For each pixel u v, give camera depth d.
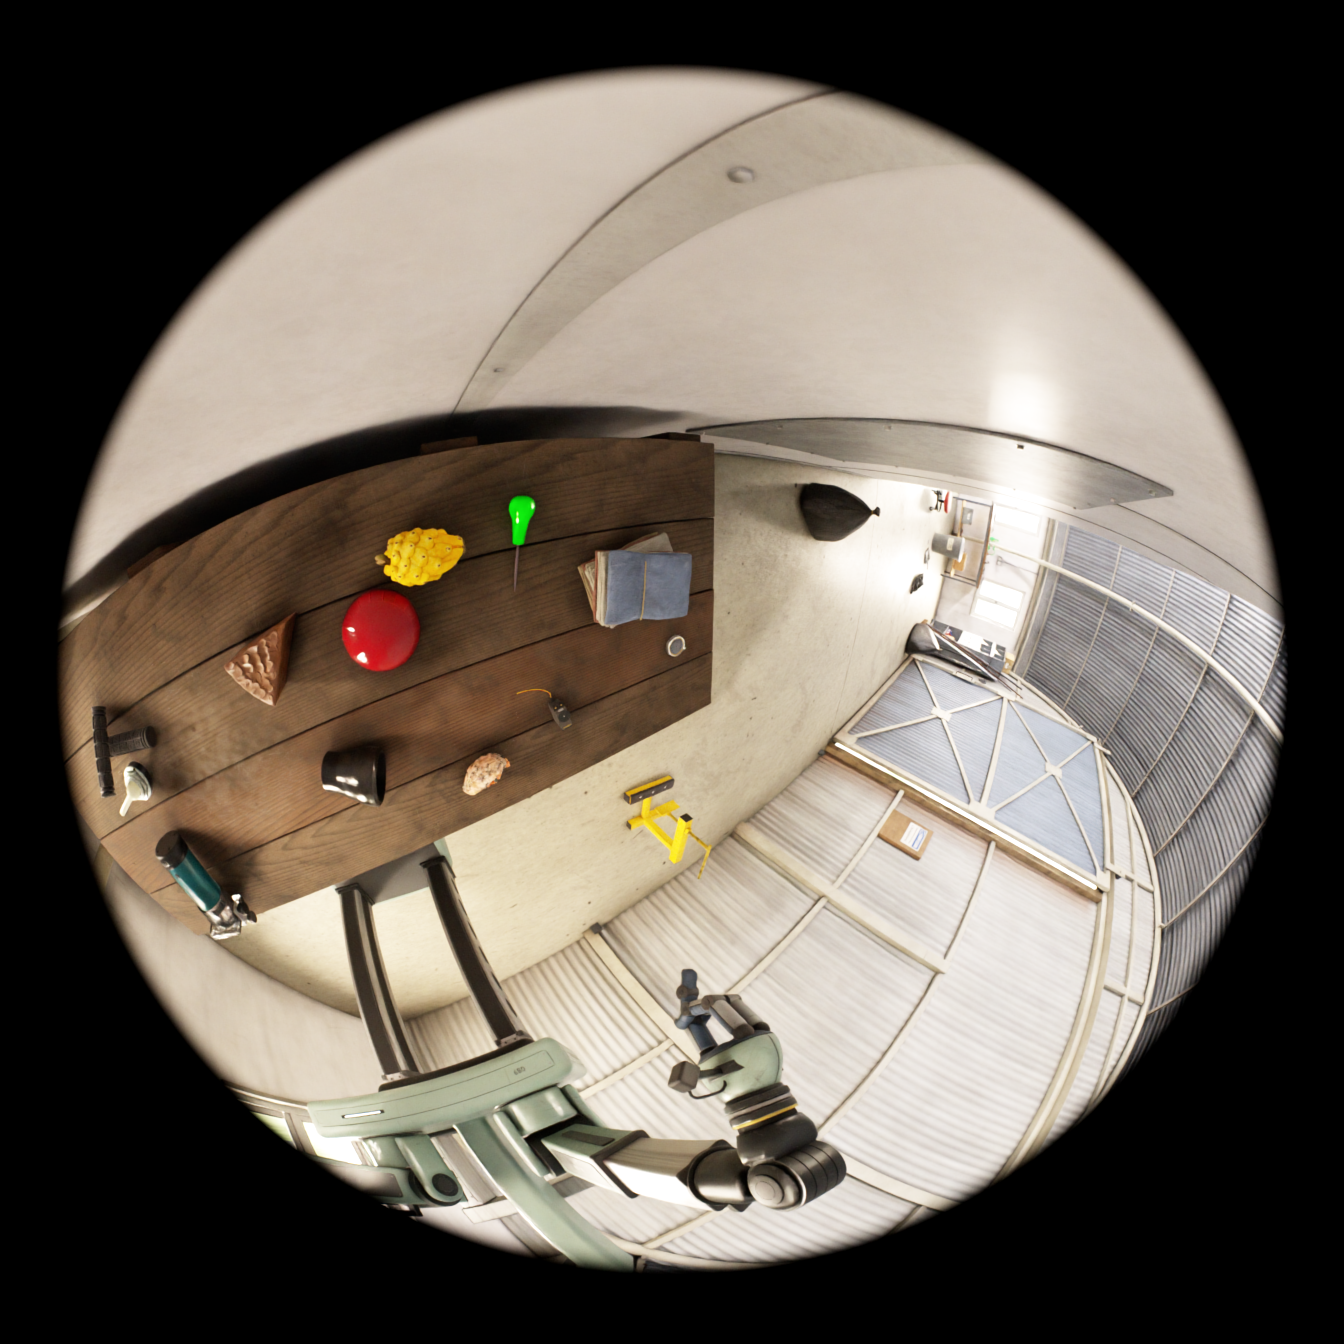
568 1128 0.249
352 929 0.617
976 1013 1.196
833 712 3.712
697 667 0.824
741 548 1.745
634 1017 1.700
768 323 0.186
